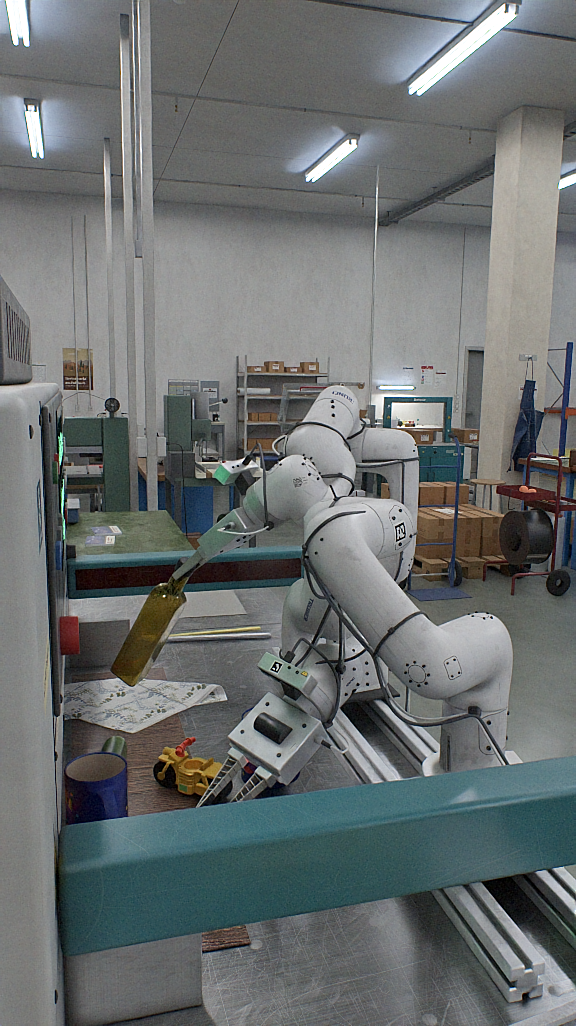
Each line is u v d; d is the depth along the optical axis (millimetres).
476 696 911
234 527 1161
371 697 1376
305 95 6793
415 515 1335
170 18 5386
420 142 8068
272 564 1736
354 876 678
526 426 7354
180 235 11010
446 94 6725
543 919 875
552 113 7038
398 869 689
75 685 1470
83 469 4788
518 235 7153
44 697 526
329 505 1048
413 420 12485
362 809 690
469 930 833
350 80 6444
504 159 7269
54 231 10551
